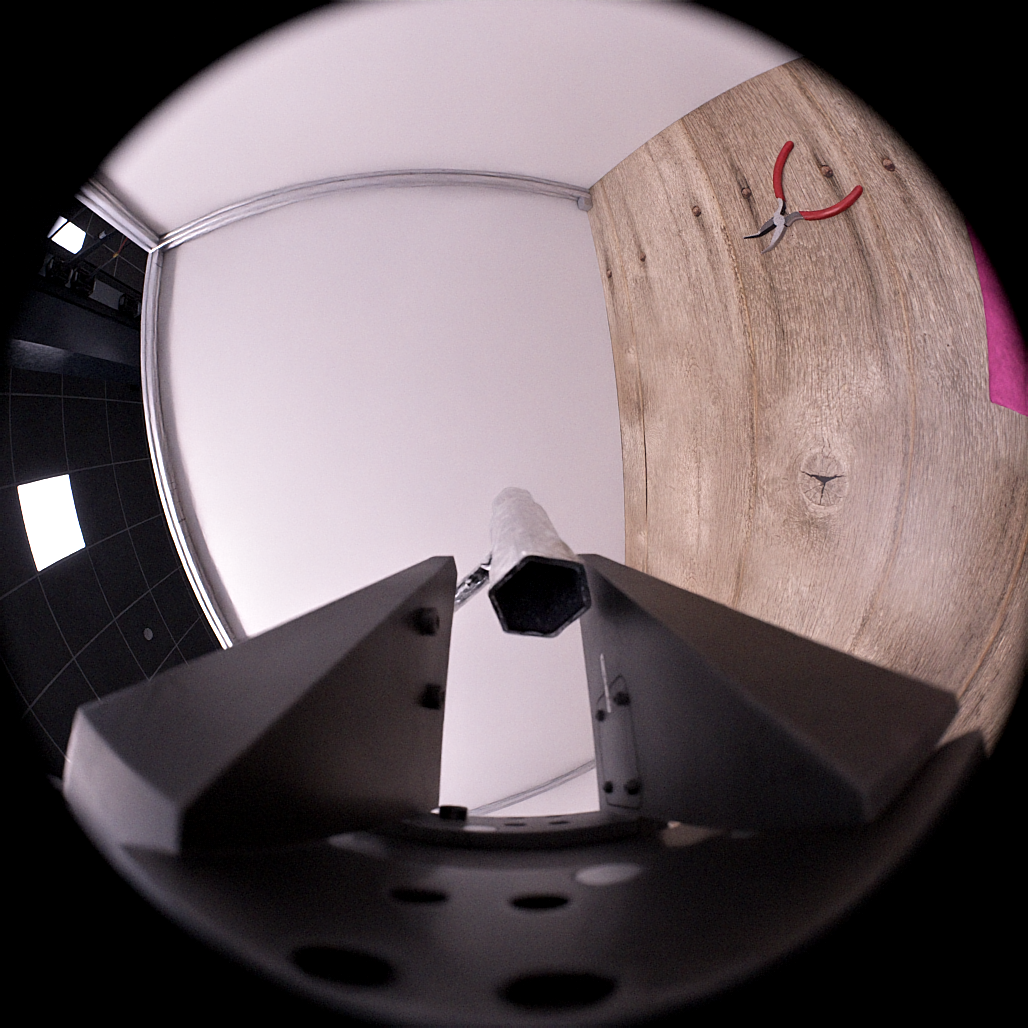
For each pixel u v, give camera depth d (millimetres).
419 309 346
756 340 240
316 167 198
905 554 136
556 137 227
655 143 209
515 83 131
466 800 603
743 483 307
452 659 481
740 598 334
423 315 350
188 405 259
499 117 186
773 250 177
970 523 71
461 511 431
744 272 218
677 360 348
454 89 133
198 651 2137
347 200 262
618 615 58
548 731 620
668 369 367
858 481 177
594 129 206
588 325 431
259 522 332
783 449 250
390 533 402
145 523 1768
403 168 256
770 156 113
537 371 422
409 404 373
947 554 94
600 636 70
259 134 102
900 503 139
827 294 150
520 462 445
